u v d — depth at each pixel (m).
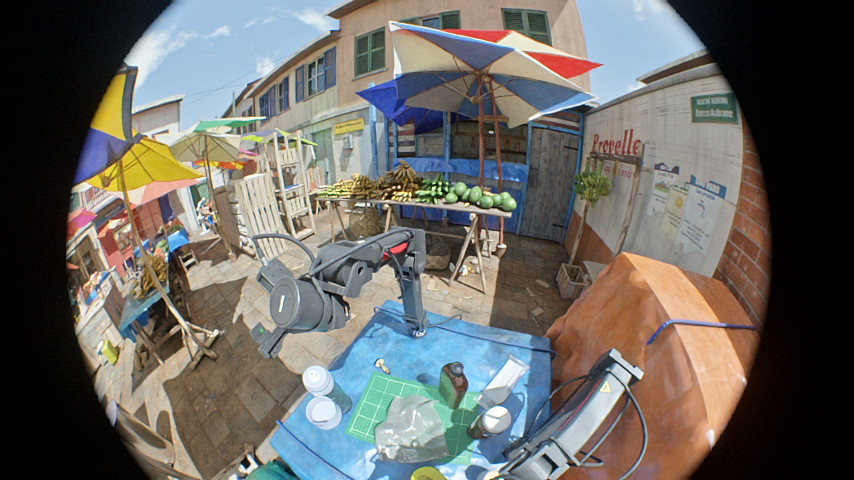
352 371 0.589
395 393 0.524
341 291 0.258
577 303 0.619
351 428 0.410
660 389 0.123
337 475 0.275
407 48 1.196
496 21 1.856
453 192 1.970
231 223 2.699
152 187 1.333
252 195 2.303
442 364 0.620
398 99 2.428
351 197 2.258
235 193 2.260
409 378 0.575
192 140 1.460
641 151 0.765
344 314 0.291
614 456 0.122
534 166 2.756
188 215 4.742
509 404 0.462
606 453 0.149
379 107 2.402
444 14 2.080
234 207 2.399
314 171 4.813
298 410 0.431
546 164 2.649
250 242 2.669
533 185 2.907
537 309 1.820
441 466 0.319
